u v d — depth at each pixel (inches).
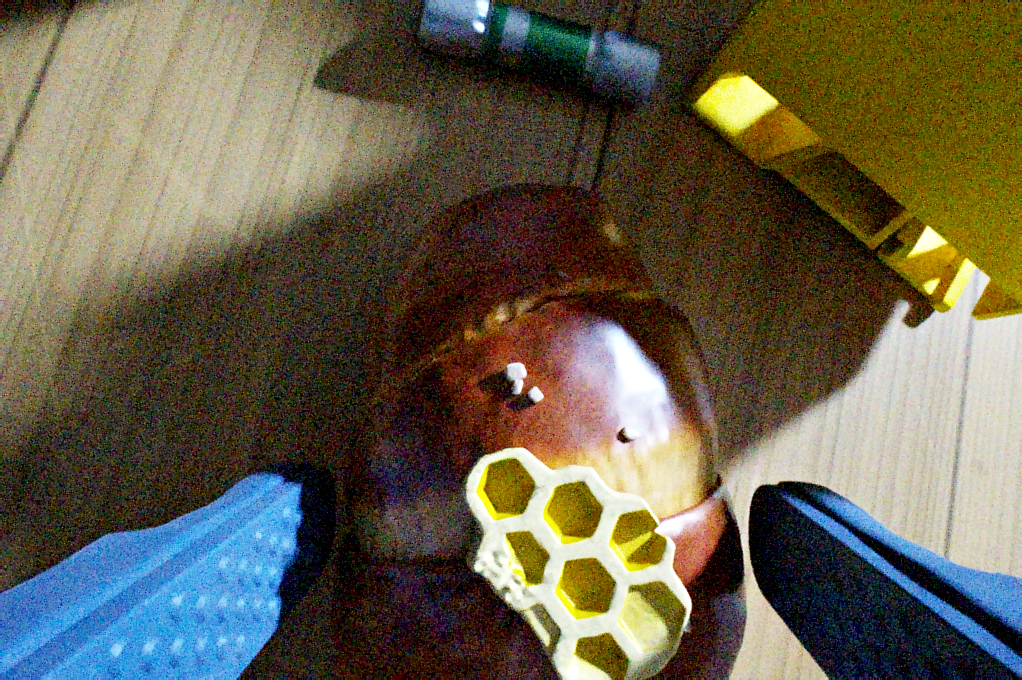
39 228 4.77
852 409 5.58
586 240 3.77
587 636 2.82
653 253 5.49
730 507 3.73
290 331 4.94
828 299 5.69
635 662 2.81
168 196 4.94
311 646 4.65
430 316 3.57
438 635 3.00
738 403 5.42
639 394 3.31
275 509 3.12
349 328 5.01
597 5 5.75
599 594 2.93
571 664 2.84
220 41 5.17
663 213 5.56
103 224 4.84
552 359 3.24
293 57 5.25
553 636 2.84
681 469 3.35
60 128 4.89
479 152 5.38
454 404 3.23
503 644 2.94
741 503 5.30
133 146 4.95
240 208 5.01
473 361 3.28
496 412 3.15
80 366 4.68
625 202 5.52
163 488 4.65
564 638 2.82
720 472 5.31
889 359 5.70
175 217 4.93
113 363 4.71
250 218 5.01
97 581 2.15
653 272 5.47
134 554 2.39
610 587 2.89
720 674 3.34
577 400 3.19
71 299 4.73
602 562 2.88
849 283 5.75
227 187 5.02
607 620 2.84
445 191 5.29
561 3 5.70
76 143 4.89
